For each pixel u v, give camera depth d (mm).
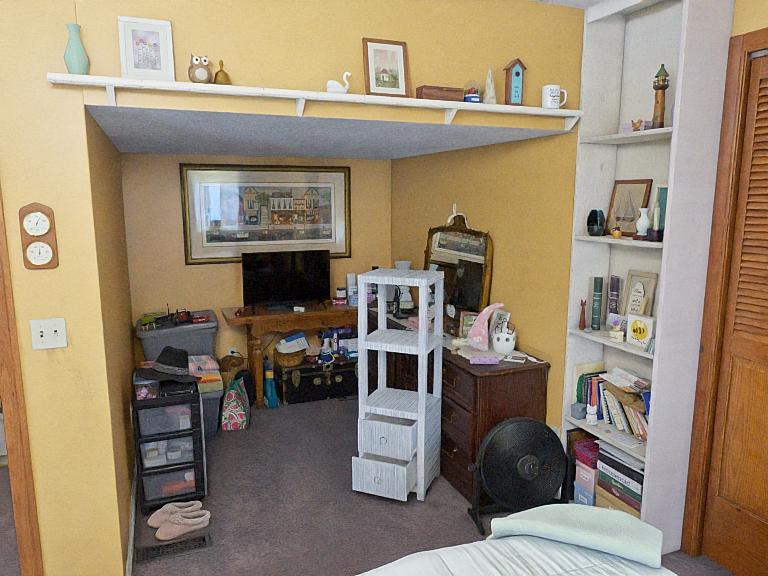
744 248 2385
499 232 3553
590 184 2910
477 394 3048
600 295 2912
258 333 4399
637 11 2771
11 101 1935
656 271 2762
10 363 2043
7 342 2029
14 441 2087
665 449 2577
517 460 2923
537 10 2660
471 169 3817
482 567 1659
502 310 3569
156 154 4336
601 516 1850
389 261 5222
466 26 2535
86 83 1931
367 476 3056
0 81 1914
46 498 2171
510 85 2600
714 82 2345
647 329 2599
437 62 2508
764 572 2383
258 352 4428
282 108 2283
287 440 3939
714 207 2445
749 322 2382
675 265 2421
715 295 2474
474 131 2865
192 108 2155
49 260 2029
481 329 3326
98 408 2192
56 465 2166
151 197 4369
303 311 4537
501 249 3545
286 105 2287
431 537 2823
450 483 3344
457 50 2536
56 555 2216
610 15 2630
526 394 3129
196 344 4255
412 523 2943
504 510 3035
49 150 1999
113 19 2012
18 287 2027
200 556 2674
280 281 4553
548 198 3094
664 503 2632
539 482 2883
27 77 1941
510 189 3416
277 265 4523
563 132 2912
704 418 2562
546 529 1782
